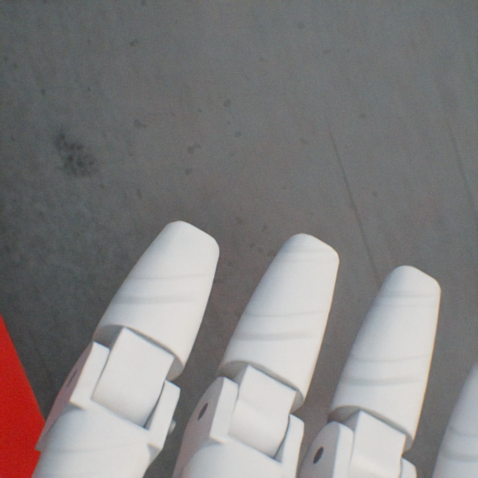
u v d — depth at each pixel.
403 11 0.475
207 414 0.169
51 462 0.146
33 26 0.546
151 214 0.558
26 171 0.577
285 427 0.171
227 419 0.166
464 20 0.467
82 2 0.531
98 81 0.543
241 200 0.536
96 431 0.150
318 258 0.191
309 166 0.516
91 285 0.588
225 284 0.556
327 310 0.187
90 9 0.531
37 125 0.565
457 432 0.189
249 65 0.510
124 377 0.160
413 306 0.196
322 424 0.564
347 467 0.172
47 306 0.603
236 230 0.543
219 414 0.166
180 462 0.168
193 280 0.174
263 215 0.534
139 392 0.160
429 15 0.472
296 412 0.567
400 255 0.515
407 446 0.186
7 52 0.556
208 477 0.157
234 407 0.169
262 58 0.506
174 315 0.169
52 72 0.551
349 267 0.527
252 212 0.536
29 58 0.553
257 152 0.524
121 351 0.164
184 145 0.537
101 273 0.582
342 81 0.496
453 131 0.485
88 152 0.559
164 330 0.167
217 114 0.525
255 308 0.182
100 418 0.152
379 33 0.482
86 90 0.547
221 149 0.530
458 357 0.522
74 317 0.599
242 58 0.510
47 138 0.565
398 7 0.475
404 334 0.192
